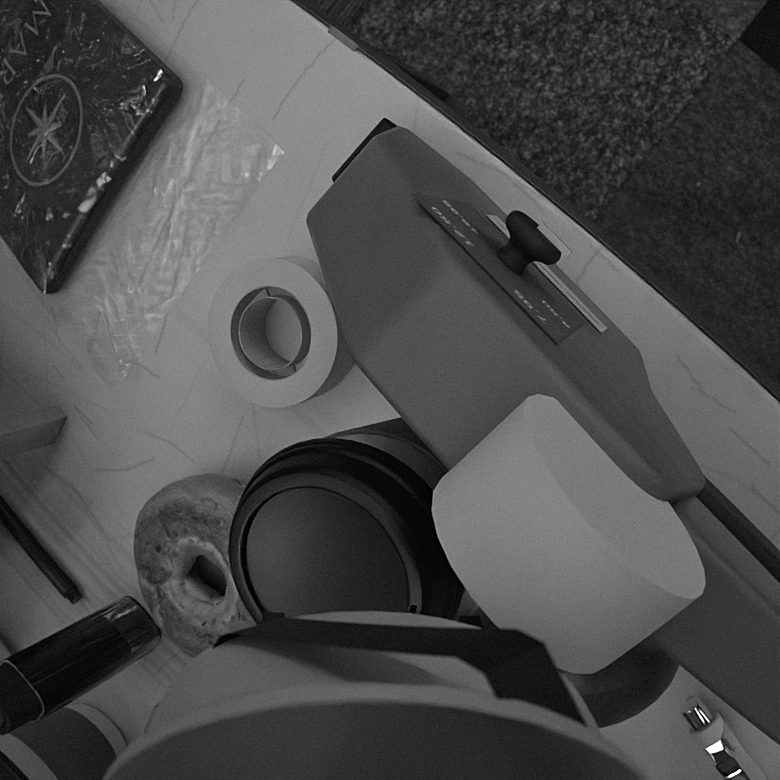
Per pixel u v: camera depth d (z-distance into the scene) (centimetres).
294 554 20.3
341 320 20.5
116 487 35.4
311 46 30.5
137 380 34.4
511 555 14.0
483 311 18.1
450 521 15.1
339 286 21.2
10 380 37.3
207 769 6.3
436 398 18.6
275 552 20.6
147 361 34.1
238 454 33.0
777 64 105.4
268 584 20.7
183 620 31.5
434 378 18.6
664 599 13.7
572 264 28.0
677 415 27.2
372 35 124.6
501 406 18.0
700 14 108.3
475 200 25.9
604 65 113.7
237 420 32.8
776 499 26.2
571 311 23.2
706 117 109.6
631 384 21.9
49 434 35.5
